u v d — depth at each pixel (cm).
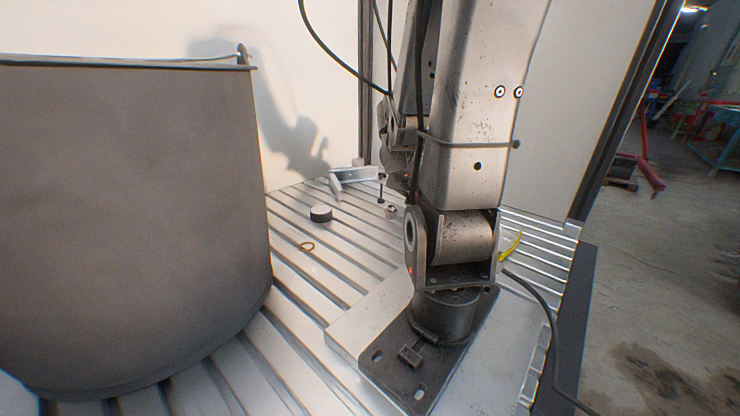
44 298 16.7
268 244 33.6
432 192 21.3
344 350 25.9
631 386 108.3
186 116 18.1
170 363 24.1
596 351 121.9
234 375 24.9
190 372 25.0
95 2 34.2
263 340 28.3
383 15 64.4
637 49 37.6
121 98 15.0
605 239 209.4
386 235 47.5
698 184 333.8
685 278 170.0
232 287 26.3
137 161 16.5
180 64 16.3
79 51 34.5
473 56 16.7
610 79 42.5
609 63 42.0
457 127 18.6
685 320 139.6
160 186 18.0
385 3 63.1
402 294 32.7
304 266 39.3
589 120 45.9
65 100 13.5
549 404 23.8
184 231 20.3
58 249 15.8
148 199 17.7
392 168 40.5
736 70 606.9
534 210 56.8
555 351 23.5
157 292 20.4
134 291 19.3
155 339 22.0
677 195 298.0
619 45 40.6
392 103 34.6
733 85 592.9
